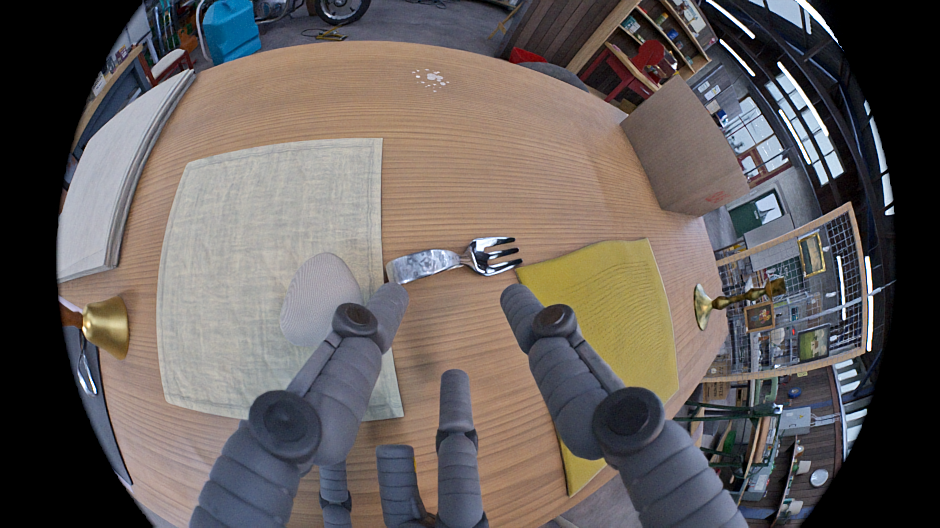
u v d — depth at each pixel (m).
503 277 0.194
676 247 0.339
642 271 0.265
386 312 0.081
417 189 0.189
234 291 0.112
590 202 0.265
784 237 0.667
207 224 0.111
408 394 0.142
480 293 0.183
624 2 1.082
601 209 0.270
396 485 0.059
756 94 2.624
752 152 3.665
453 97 0.239
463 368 0.161
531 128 0.269
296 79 0.174
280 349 0.117
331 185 0.162
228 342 0.101
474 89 0.257
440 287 0.173
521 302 0.092
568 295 0.207
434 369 0.154
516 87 0.293
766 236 1.131
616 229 0.271
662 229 0.331
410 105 0.214
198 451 0.052
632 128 0.373
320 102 0.178
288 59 0.176
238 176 0.131
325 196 0.158
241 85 0.144
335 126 0.178
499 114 0.256
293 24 1.203
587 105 0.364
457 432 0.088
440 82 0.241
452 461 0.069
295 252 0.139
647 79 1.492
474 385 0.160
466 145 0.222
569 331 0.067
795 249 0.812
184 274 0.092
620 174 0.321
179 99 0.095
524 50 1.793
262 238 0.131
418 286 0.167
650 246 0.288
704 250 0.417
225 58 0.736
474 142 0.227
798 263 2.538
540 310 0.084
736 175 0.225
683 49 1.450
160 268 0.079
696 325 0.310
